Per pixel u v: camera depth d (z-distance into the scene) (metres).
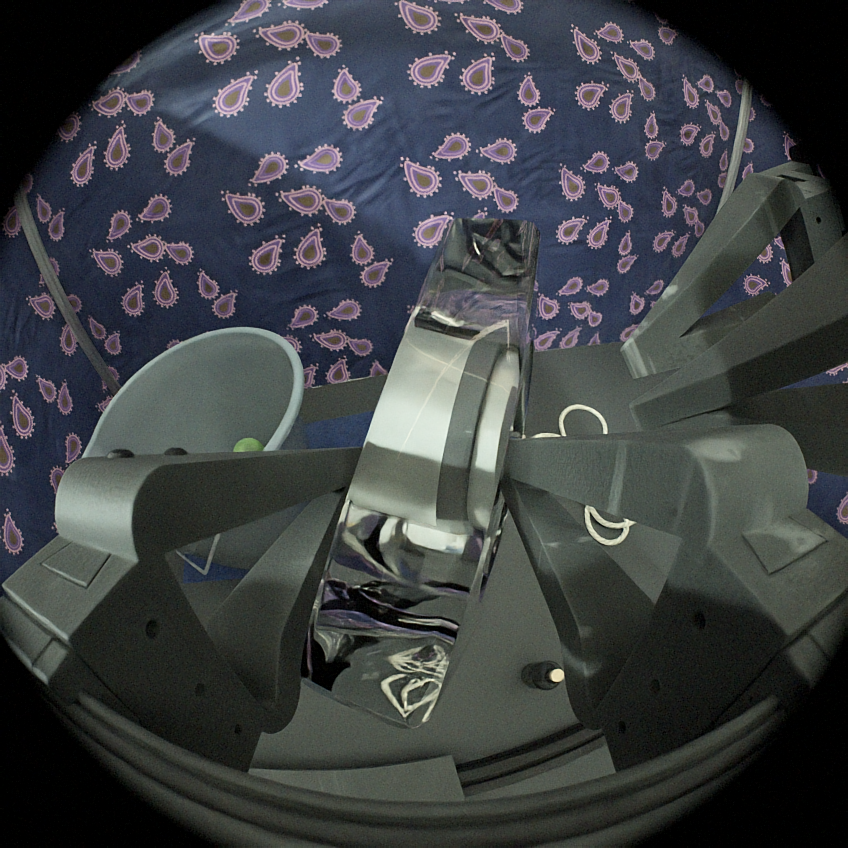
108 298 0.428
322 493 0.071
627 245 0.612
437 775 0.260
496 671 0.383
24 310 0.276
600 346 0.831
